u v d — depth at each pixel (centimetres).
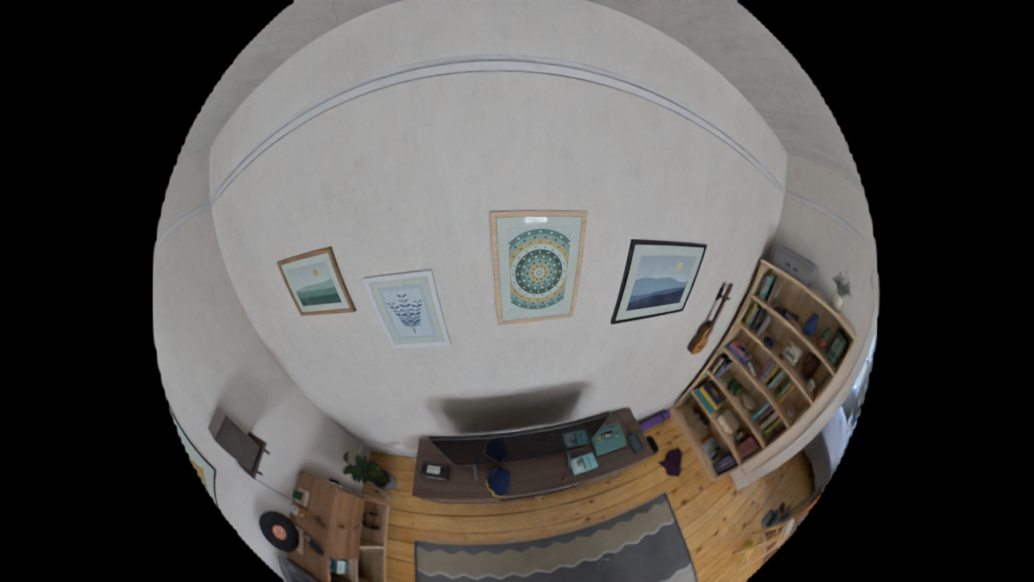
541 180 51.1
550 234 58.7
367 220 48.8
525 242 59.0
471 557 73.0
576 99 39.4
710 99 34.4
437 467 97.6
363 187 43.8
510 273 63.6
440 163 45.1
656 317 87.1
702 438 125.6
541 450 96.7
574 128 44.0
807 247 44.2
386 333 68.4
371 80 27.2
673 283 76.1
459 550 77.2
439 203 50.6
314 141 32.0
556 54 31.6
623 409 141.9
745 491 57.1
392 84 30.1
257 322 55.8
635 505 99.1
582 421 81.7
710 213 61.0
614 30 25.0
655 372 117.9
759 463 57.3
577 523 96.6
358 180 42.4
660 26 18.9
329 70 20.7
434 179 47.0
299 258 47.2
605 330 85.1
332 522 38.9
